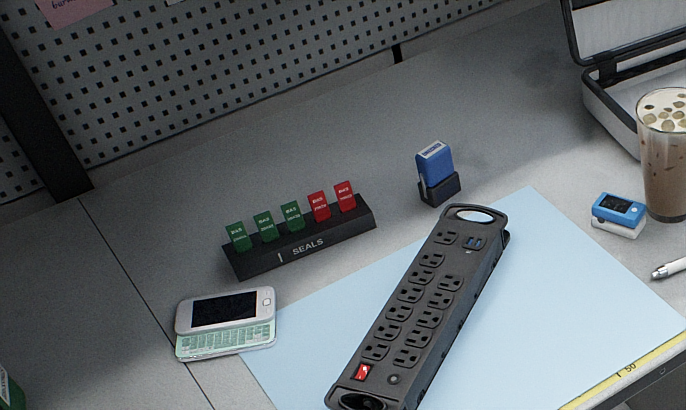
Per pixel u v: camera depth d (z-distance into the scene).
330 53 1.349
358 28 1.352
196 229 1.149
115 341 1.032
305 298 1.063
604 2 1.231
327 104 1.314
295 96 1.425
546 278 1.075
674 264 1.069
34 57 1.107
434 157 1.116
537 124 1.271
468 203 1.168
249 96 1.311
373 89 1.335
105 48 1.151
